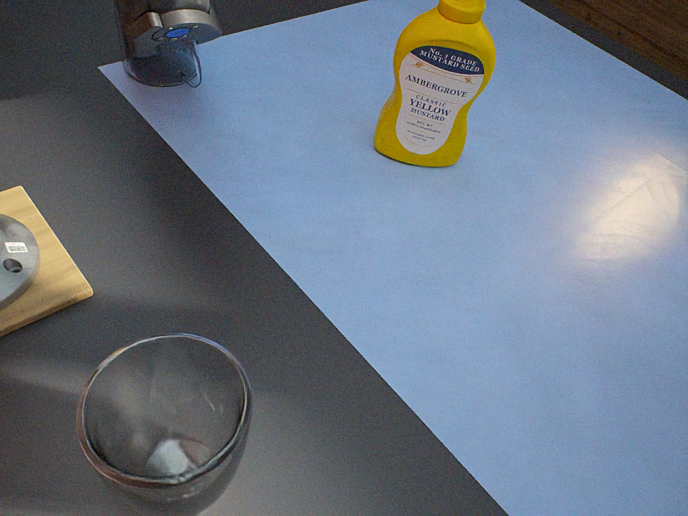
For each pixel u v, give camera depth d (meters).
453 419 0.419
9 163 0.516
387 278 0.497
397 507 0.372
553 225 0.577
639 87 0.795
